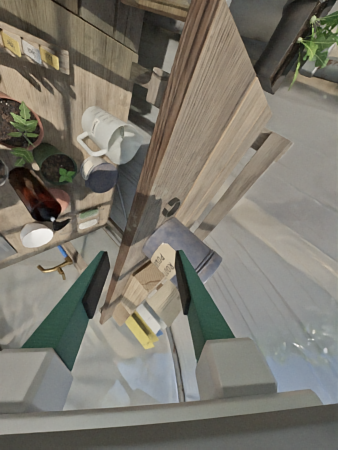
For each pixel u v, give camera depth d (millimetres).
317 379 328
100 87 395
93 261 75
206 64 80
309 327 350
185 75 82
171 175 140
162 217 204
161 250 212
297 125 360
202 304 55
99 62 358
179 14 251
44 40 270
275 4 337
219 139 168
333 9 284
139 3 283
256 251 472
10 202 426
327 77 296
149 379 806
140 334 469
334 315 315
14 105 258
